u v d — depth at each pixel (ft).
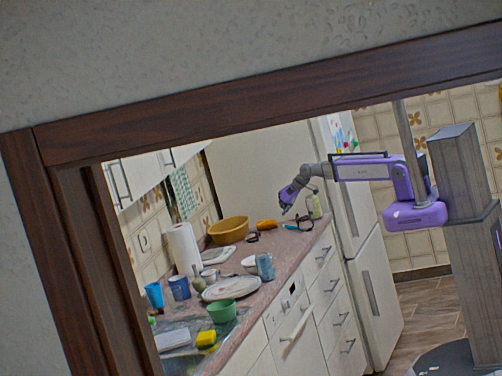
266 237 18.986
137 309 6.570
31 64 5.963
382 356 20.119
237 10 5.577
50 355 6.427
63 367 6.425
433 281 24.162
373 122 23.825
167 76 5.773
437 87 5.408
